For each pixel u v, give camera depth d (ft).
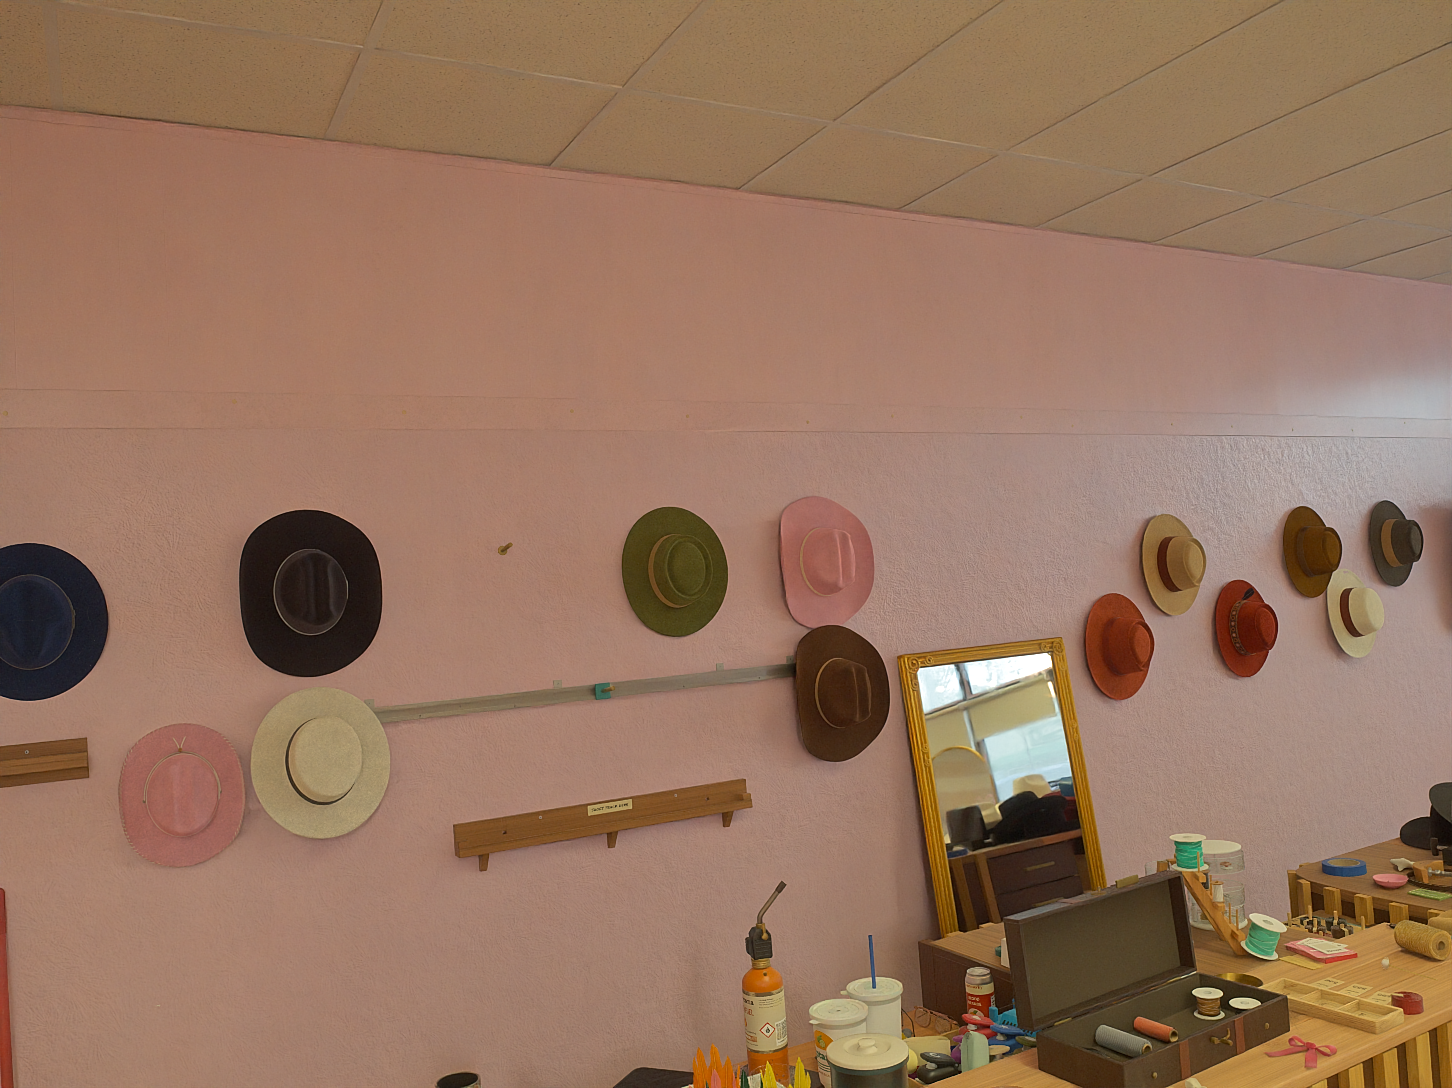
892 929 11.641
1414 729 16.283
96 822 8.330
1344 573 15.757
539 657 10.082
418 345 9.779
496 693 9.867
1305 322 15.798
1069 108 10.005
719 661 10.937
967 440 12.644
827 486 11.700
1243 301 15.173
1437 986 6.851
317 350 9.370
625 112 9.445
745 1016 7.033
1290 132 10.902
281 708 8.926
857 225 12.155
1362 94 10.090
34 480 8.319
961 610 12.407
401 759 9.435
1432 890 9.448
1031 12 8.238
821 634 11.375
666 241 11.026
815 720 11.193
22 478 8.279
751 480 11.269
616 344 10.681
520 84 8.792
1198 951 7.886
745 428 11.268
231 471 8.984
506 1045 9.651
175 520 8.757
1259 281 15.362
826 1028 6.861
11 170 8.397
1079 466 13.441
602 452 10.531
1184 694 14.000
